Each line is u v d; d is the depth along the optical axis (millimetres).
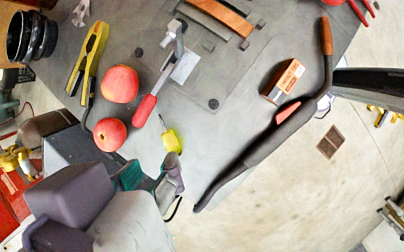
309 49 229
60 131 415
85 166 59
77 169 56
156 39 237
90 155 446
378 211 1347
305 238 1538
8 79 744
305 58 234
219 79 251
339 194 1301
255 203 1372
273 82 231
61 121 506
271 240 1553
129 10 229
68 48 254
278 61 241
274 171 1254
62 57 260
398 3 610
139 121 227
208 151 299
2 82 704
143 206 63
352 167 1197
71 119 563
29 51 179
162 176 118
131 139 305
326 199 1326
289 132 247
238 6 201
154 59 248
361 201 1329
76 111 297
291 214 1402
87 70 244
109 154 511
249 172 306
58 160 358
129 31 241
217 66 245
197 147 298
